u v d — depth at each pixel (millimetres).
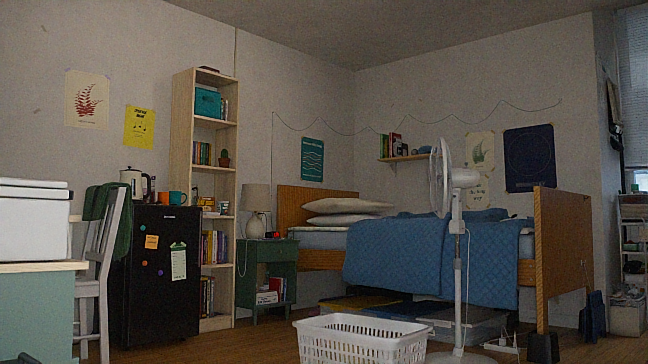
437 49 4462
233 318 3474
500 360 2644
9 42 2776
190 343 2981
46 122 2905
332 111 4839
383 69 4884
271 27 4007
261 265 4025
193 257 3029
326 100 4784
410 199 4554
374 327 2423
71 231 1648
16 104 2788
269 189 3804
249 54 4103
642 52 3966
